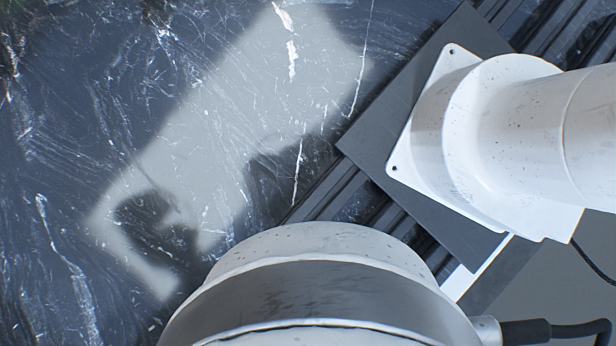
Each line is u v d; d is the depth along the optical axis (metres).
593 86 0.188
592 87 0.189
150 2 0.384
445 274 0.389
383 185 0.374
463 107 0.299
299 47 0.398
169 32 0.387
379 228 0.381
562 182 0.213
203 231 0.399
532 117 0.229
